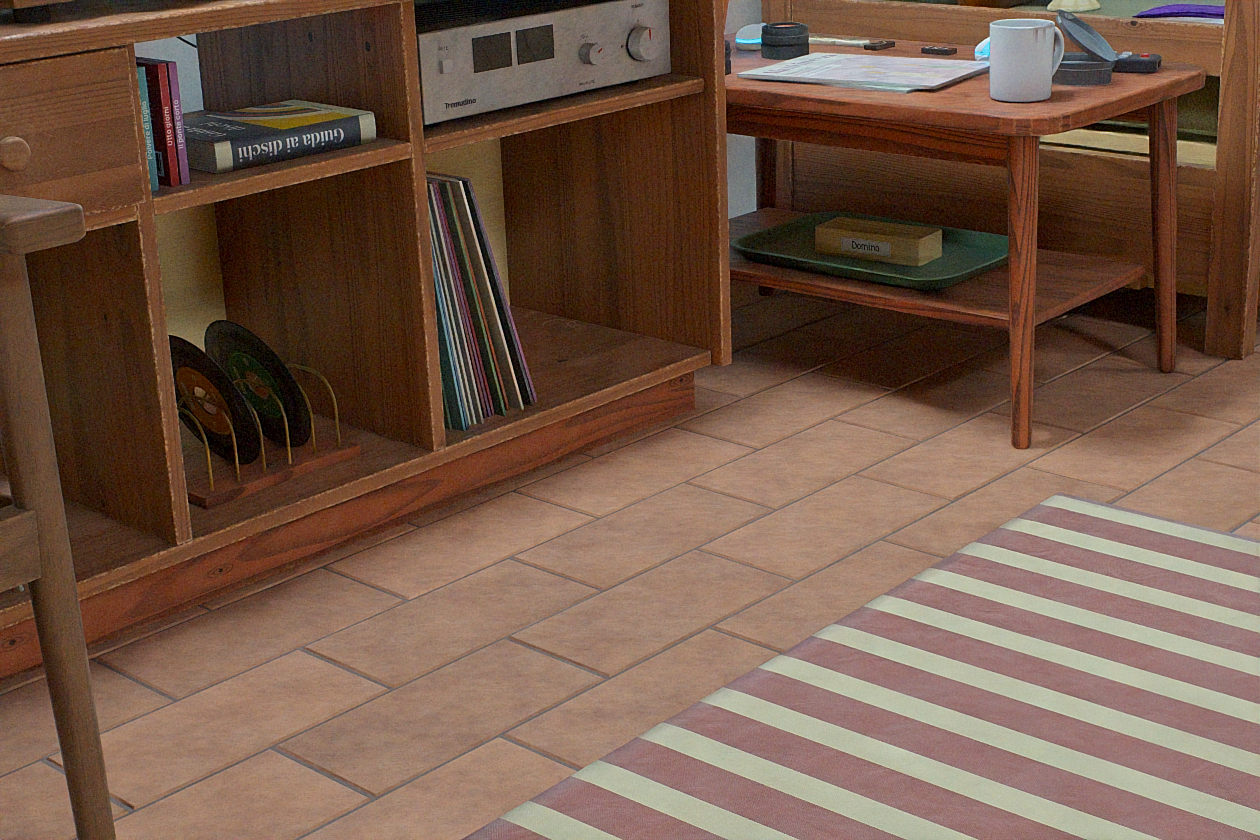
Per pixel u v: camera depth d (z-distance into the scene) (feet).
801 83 8.639
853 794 5.558
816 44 9.718
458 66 7.381
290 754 5.955
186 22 6.270
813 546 7.319
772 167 10.341
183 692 6.366
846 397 8.953
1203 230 9.226
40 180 6.034
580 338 8.961
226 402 7.148
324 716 6.169
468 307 7.745
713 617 6.760
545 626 6.739
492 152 9.267
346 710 6.217
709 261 8.576
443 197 7.522
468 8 7.982
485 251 7.712
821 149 10.645
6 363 4.703
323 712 6.195
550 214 9.186
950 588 6.866
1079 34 8.339
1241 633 6.444
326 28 7.354
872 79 8.475
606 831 5.418
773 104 8.503
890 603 6.769
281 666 6.522
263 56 7.663
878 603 6.777
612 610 6.844
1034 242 7.985
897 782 5.613
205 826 5.561
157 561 6.723
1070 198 9.669
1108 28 9.287
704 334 8.712
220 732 6.094
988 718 5.955
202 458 7.474
